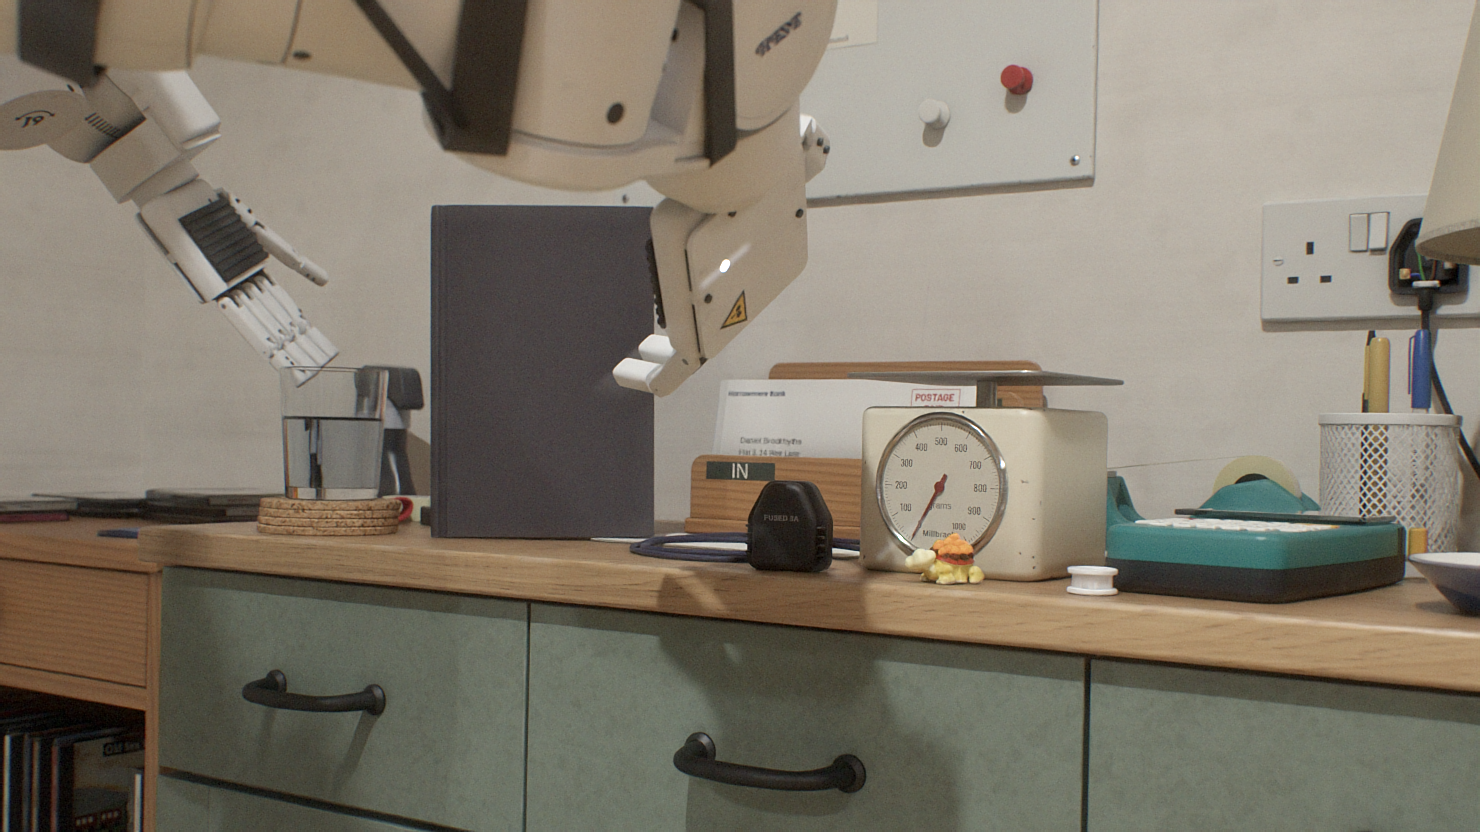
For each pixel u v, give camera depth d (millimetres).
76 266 1719
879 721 804
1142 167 1148
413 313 1558
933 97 1233
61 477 1709
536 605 932
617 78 512
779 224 695
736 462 1167
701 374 1364
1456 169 821
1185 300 1129
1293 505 988
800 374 1271
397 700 995
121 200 1141
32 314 1675
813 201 1303
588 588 896
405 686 992
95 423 1744
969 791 776
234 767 1082
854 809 811
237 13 460
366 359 1595
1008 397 1133
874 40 1262
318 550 1021
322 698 982
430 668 980
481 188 1509
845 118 1277
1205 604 724
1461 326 1028
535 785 931
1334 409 1072
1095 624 729
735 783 799
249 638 1075
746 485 1162
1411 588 836
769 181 630
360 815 1021
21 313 1664
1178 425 1132
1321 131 1078
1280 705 693
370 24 475
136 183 1119
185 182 1155
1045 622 742
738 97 575
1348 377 1067
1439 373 1035
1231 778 704
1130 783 730
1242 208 1107
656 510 1390
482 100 497
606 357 1077
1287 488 1008
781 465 1146
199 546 1088
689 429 1371
